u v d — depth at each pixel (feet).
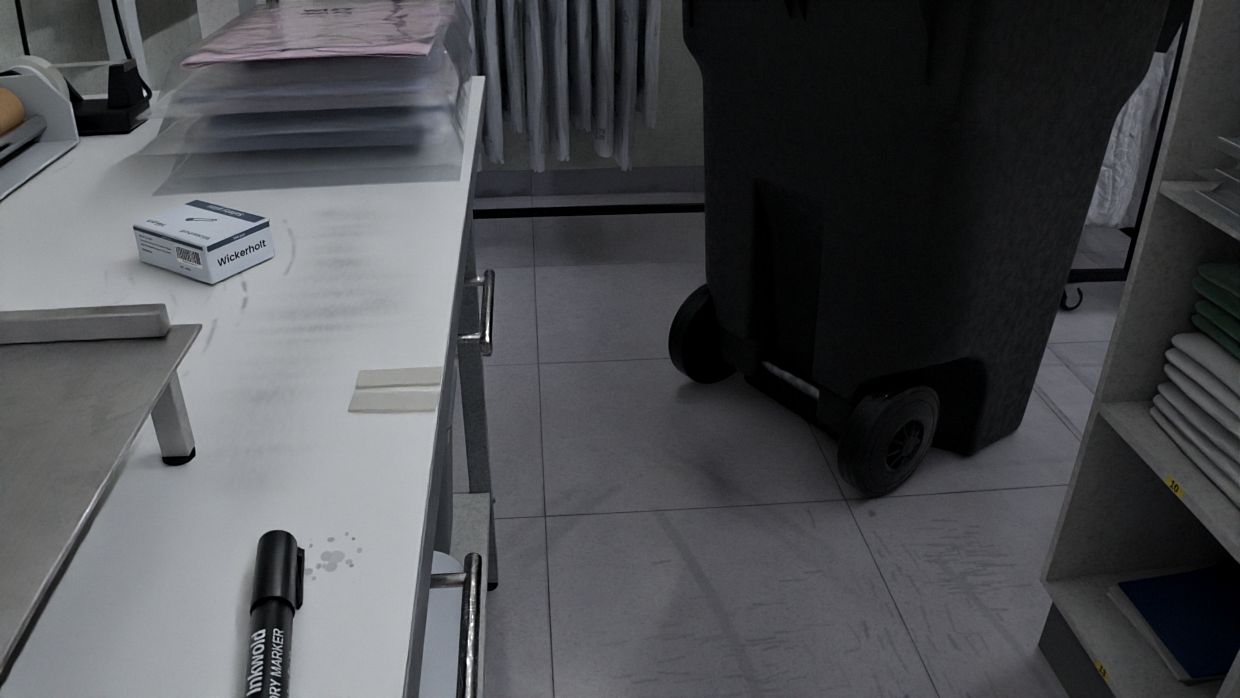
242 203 2.737
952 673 4.835
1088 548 4.646
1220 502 3.544
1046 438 6.758
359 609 1.292
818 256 6.120
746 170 6.116
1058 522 4.589
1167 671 4.151
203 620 1.266
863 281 5.566
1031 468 6.433
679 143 11.103
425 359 1.912
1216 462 3.599
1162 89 7.750
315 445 1.642
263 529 1.440
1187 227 3.797
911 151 5.013
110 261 2.367
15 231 2.572
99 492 1.138
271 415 1.726
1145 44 5.479
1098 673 4.400
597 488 6.256
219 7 9.883
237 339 1.988
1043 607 5.246
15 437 1.239
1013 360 6.233
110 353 1.449
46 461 1.191
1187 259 3.873
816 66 5.319
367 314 2.091
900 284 5.421
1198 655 4.110
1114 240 10.195
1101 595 4.607
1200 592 4.474
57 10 4.329
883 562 5.606
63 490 1.137
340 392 1.799
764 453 6.608
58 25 4.344
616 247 9.867
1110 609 4.518
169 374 1.393
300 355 1.926
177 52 5.973
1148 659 4.221
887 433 5.809
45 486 1.143
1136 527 4.610
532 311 8.552
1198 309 3.768
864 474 5.883
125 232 2.546
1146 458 3.869
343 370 1.872
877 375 5.791
